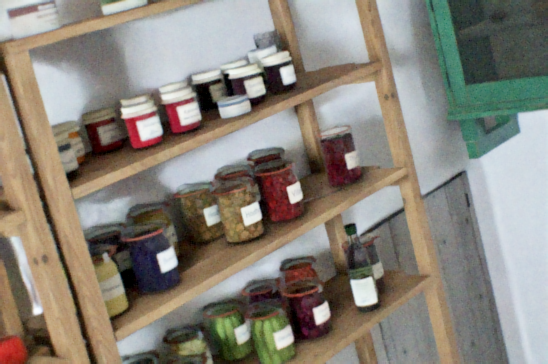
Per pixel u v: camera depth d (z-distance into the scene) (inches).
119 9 90.33
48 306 78.42
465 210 147.31
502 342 152.79
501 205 152.19
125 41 102.34
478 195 150.00
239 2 114.86
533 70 128.81
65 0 97.20
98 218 98.61
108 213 99.54
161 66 105.70
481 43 142.89
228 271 91.95
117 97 101.18
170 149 87.64
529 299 154.26
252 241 98.61
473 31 134.07
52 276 78.02
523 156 147.46
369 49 111.50
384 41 111.56
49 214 79.60
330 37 126.54
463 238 146.49
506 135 143.14
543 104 128.53
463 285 145.79
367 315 108.44
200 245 102.02
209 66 110.81
